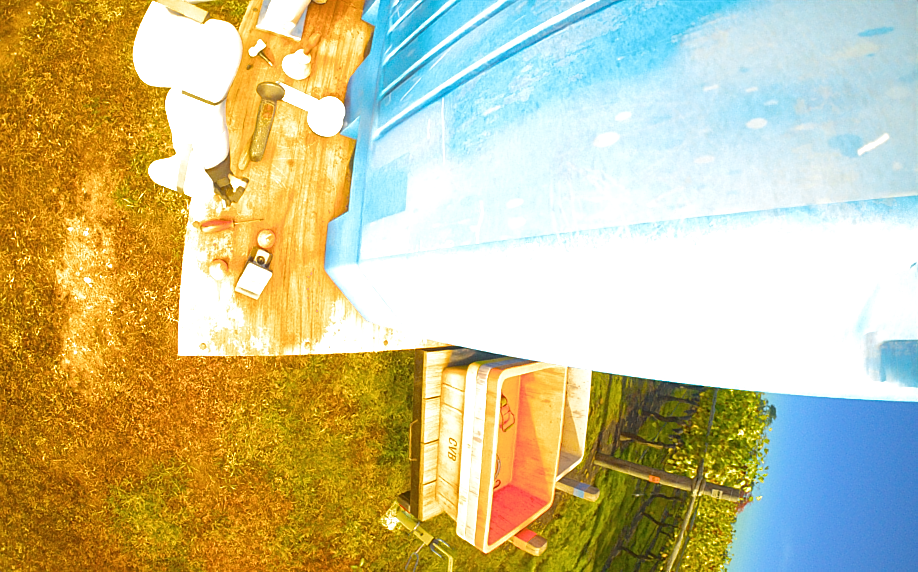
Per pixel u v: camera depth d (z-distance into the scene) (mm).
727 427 3248
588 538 3319
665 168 223
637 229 240
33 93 576
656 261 239
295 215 751
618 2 261
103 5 691
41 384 609
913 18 66
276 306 711
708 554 3604
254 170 682
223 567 919
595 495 1104
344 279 729
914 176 86
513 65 355
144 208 894
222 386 1055
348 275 694
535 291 356
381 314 733
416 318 607
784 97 151
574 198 286
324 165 804
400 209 512
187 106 271
